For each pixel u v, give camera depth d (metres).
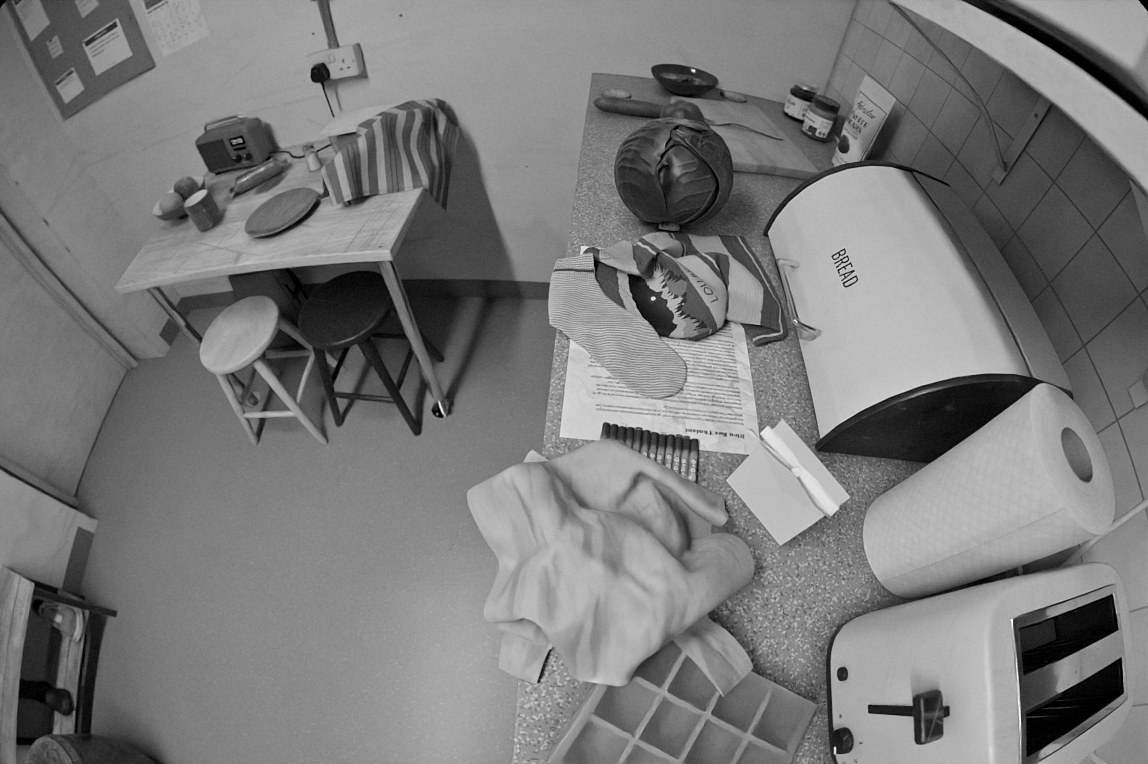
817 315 0.471
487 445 1.459
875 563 0.394
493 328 1.662
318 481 1.388
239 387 1.409
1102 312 0.268
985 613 0.204
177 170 1.033
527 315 1.692
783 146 0.721
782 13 0.666
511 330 1.659
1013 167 0.355
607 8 0.731
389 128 0.822
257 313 1.126
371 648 1.181
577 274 0.539
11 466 0.910
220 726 1.029
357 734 1.073
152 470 1.377
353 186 0.824
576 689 0.356
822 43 0.710
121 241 1.189
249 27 0.660
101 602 1.137
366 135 0.791
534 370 1.585
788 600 0.390
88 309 1.243
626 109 0.752
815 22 0.664
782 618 0.383
